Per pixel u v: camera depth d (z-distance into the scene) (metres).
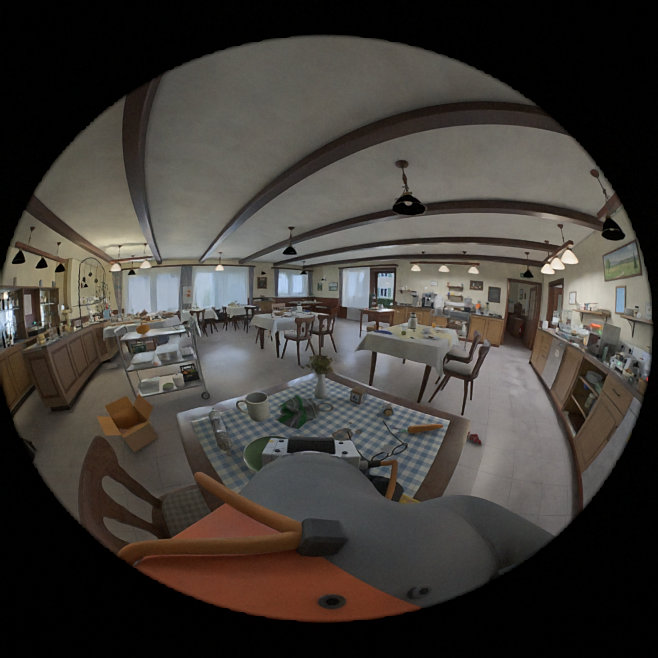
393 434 0.496
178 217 1.957
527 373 1.971
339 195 1.934
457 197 1.433
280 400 0.708
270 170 1.301
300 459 0.106
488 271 3.902
